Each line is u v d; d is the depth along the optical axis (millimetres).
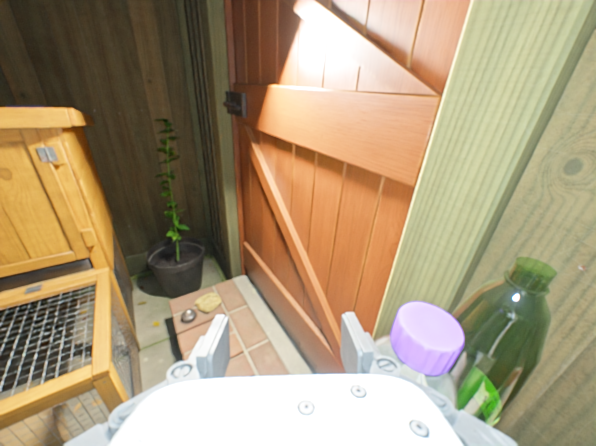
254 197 1092
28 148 679
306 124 637
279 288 1026
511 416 337
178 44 1242
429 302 383
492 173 279
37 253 792
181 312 1193
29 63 1013
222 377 140
